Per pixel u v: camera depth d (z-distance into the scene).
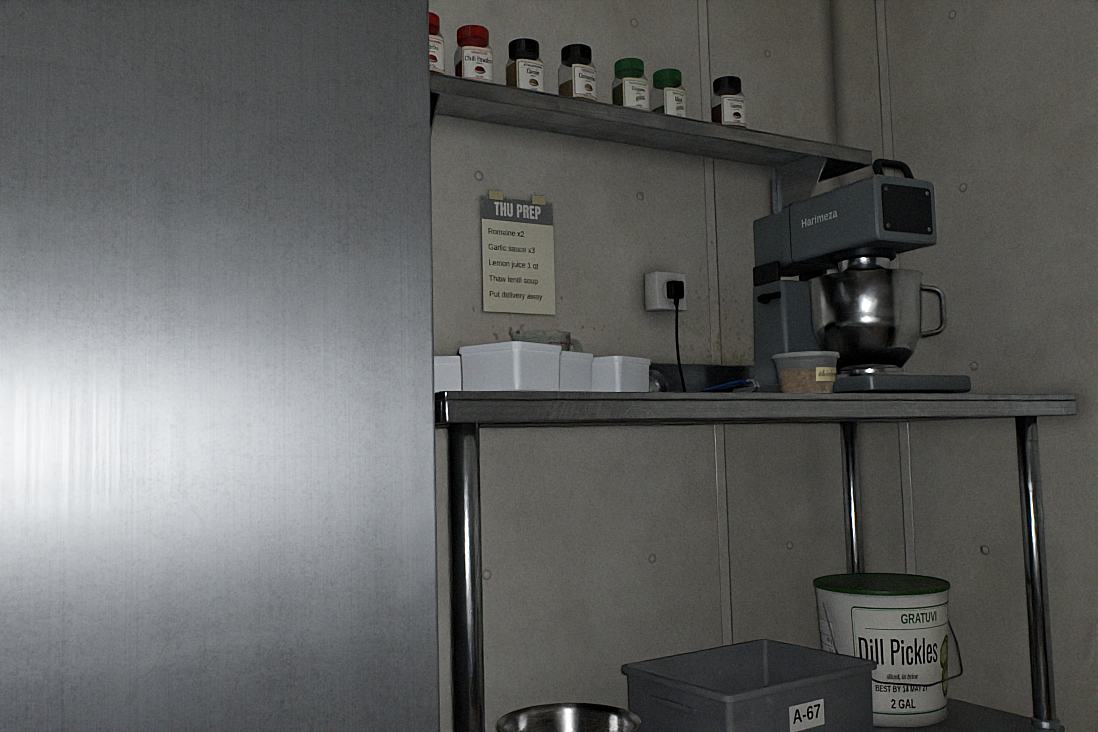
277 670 0.942
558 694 2.017
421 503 1.029
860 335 1.905
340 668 0.972
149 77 0.929
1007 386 2.116
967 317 2.206
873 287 1.895
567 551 2.055
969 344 2.200
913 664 1.939
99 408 0.884
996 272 2.144
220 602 0.922
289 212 0.985
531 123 2.051
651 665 1.913
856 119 2.500
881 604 1.947
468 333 1.984
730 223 2.352
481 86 1.812
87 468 0.875
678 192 2.281
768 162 2.384
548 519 2.039
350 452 0.996
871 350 1.908
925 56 2.318
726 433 2.292
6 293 0.855
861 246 1.933
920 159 2.325
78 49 0.900
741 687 2.037
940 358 2.266
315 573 0.968
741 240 2.365
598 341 2.137
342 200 1.014
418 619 1.017
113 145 0.908
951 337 2.242
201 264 0.939
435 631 1.025
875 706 1.951
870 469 2.439
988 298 2.160
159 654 0.892
